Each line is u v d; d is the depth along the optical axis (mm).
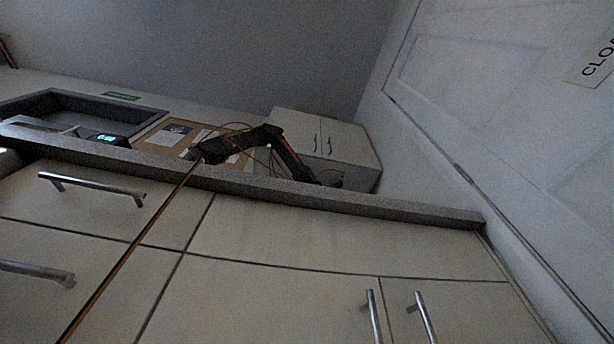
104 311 214
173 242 306
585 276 304
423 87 948
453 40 784
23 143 340
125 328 208
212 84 1785
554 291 333
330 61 1664
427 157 793
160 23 1464
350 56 1637
